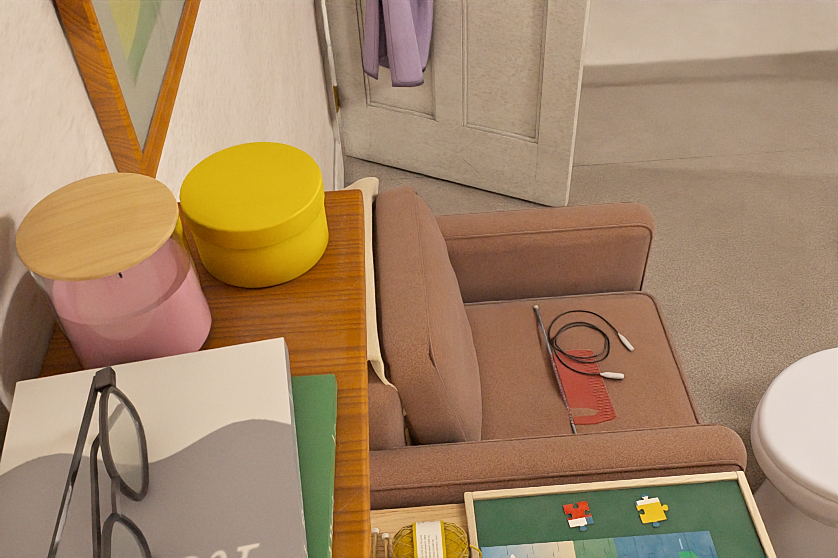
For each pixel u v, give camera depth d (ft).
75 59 1.876
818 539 5.598
